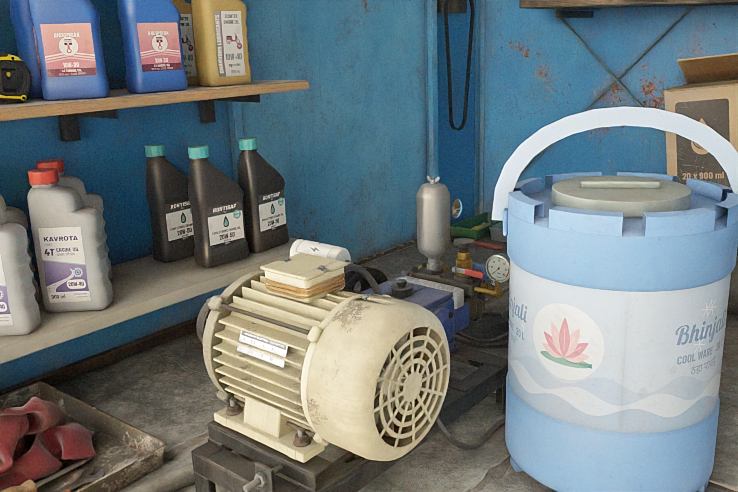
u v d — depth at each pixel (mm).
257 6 1790
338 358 875
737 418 1278
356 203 2187
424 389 945
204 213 1473
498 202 1096
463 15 2459
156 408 1388
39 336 1183
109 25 1490
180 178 1539
